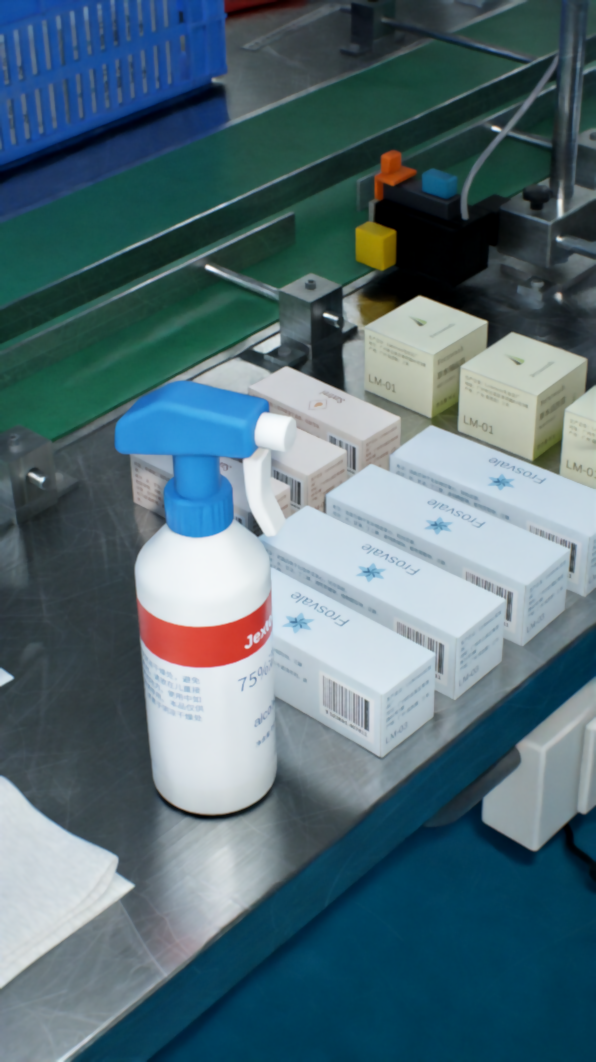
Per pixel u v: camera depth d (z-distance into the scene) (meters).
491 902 1.865
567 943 1.817
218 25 1.722
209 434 0.777
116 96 1.654
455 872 1.902
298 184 1.472
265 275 1.395
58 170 1.581
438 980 1.779
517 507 1.042
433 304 1.242
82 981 0.805
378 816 0.903
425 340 1.199
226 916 0.836
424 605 0.963
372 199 1.470
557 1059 1.696
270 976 1.787
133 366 1.276
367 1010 1.749
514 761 1.195
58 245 1.447
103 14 1.605
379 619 0.977
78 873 0.850
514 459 1.085
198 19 1.698
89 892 0.838
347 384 1.254
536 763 1.191
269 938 0.864
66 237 1.459
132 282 1.389
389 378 1.223
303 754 0.930
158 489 1.107
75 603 1.043
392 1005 1.753
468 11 1.928
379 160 1.545
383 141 1.539
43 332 1.238
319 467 1.094
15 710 0.963
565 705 1.218
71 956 0.817
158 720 0.868
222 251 1.349
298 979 1.783
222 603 0.814
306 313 1.265
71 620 1.030
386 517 1.034
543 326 1.322
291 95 1.723
